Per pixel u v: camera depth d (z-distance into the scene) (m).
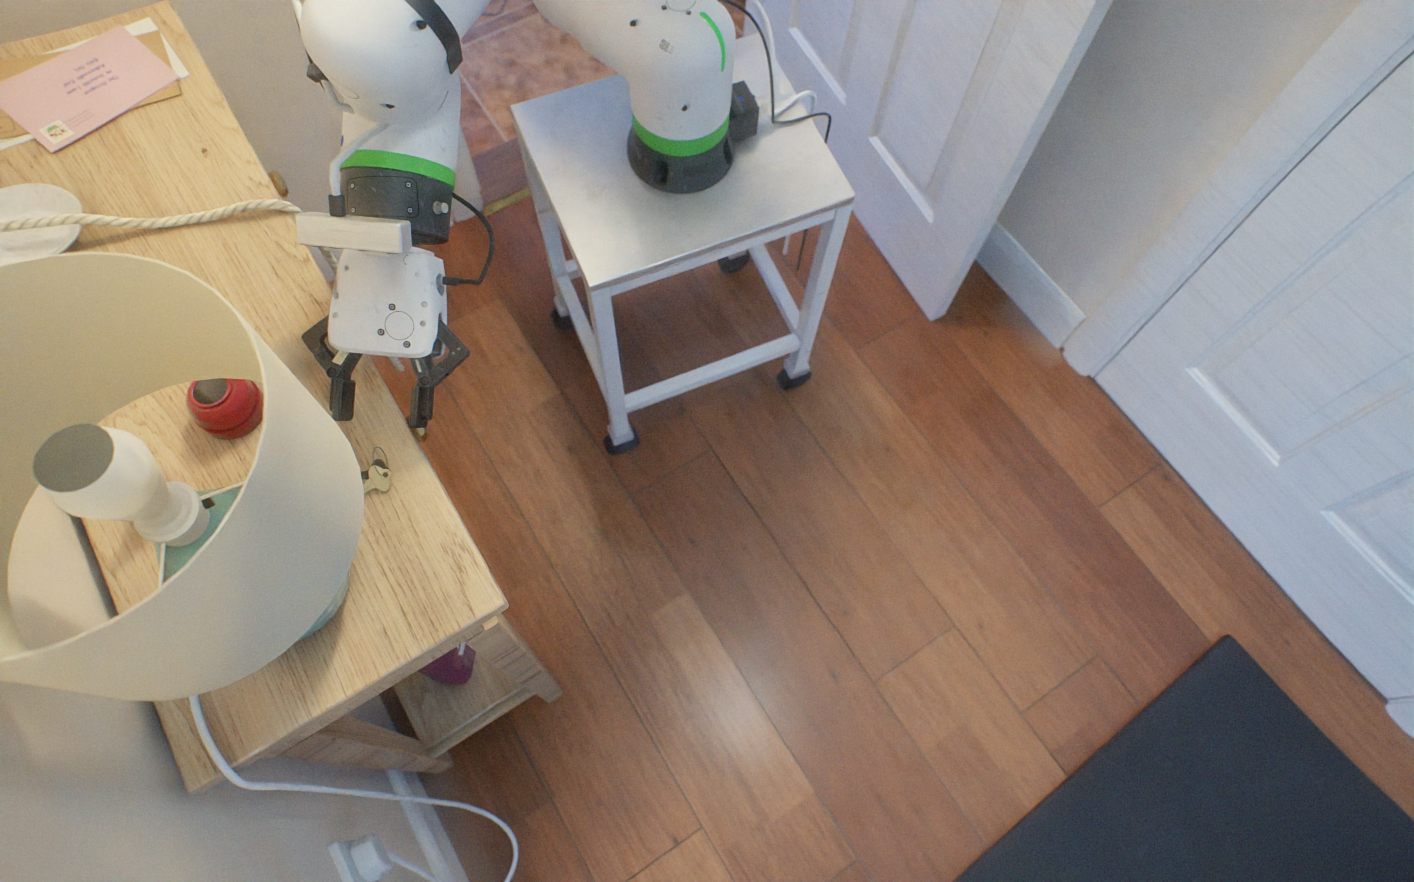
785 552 1.664
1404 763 1.554
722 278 1.910
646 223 1.214
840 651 1.593
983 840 1.476
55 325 0.594
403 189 0.796
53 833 0.600
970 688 1.576
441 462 1.713
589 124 1.280
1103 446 1.779
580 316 1.622
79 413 0.663
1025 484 1.739
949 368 1.839
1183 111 1.343
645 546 1.659
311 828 0.984
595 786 1.488
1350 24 1.086
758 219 1.223
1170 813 1.483
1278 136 1.218
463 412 1.758
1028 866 1.442
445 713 1.361
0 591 0.622
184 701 0.767
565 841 1.453
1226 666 1.586
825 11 1.748
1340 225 1.222
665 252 1.196
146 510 0.571
